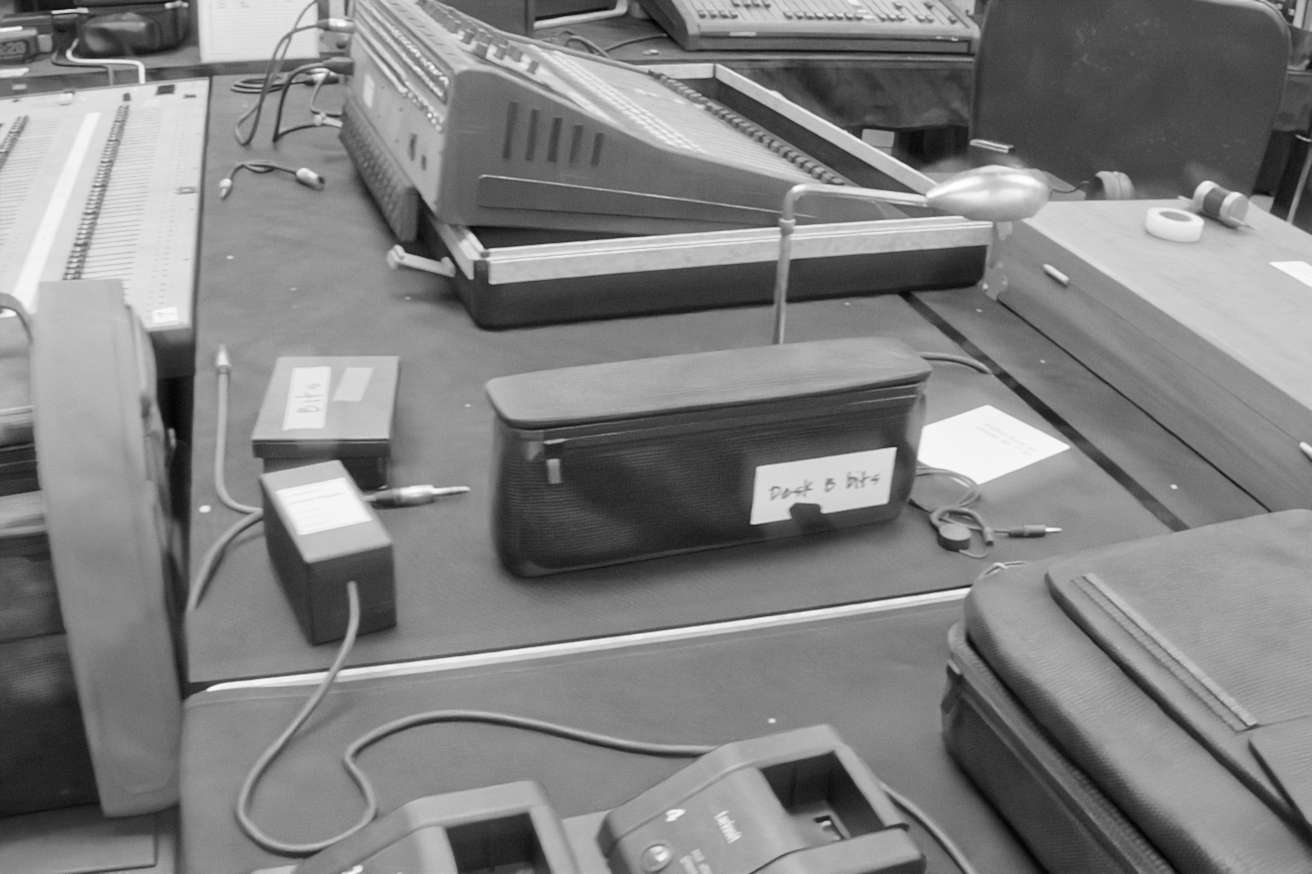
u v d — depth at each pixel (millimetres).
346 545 869
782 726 836
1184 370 1200
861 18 2817
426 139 1421
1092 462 1172
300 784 766
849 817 686
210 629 894
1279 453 1082
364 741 796
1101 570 753
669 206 1435
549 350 1336
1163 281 1287
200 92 2283
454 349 1329
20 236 1605
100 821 1047
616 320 1413
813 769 699
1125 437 1220
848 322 1438
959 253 1525
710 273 1426
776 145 1653
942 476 1137
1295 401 1058
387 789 767
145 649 973
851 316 1454
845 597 967
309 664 867
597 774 789
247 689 835
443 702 843
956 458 1167
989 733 748
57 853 1010
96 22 2525
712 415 945
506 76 1313
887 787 779
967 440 1199
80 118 2136
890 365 1000
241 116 2139
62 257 1535
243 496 1055
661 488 961
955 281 1542
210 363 1277
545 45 1977
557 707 844
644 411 925
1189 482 1146
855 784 676
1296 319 1216
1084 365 1367
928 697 867
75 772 1016
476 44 1494
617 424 921
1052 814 687
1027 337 1427
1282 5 3228
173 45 2607
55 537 906
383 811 751
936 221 1499
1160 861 615
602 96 1671
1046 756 688
